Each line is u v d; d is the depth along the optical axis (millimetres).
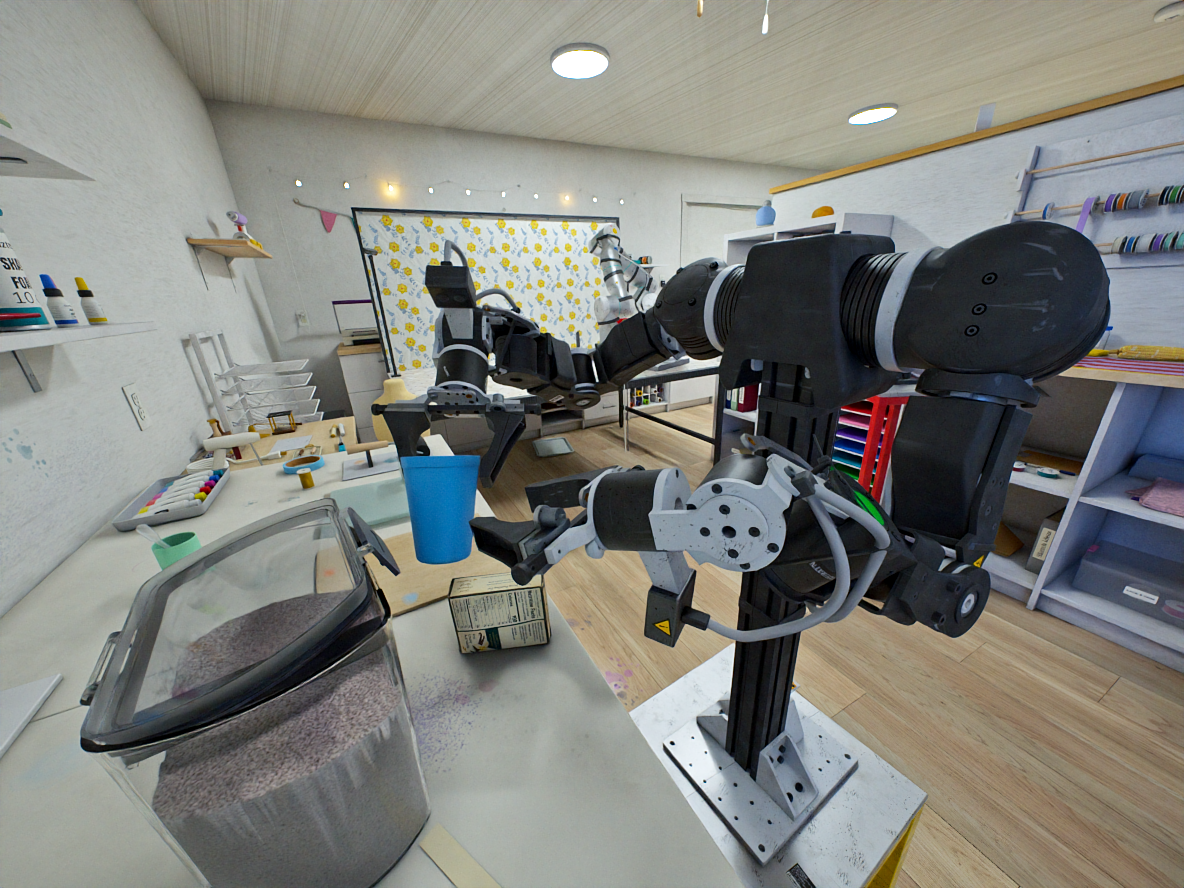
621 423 3985
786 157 4636
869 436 1526
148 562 739
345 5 1941
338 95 2776
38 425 786
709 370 2605
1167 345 1517
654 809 355
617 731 419
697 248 4802
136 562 741
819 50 2510
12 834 362
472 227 2949
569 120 3347
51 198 980
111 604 638
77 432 882
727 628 290
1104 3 2215
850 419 2277
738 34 2307
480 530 338
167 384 1319
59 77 1135
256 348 2538
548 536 273
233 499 965
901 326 345
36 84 1029
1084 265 270
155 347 1299
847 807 636
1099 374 1336
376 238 2713
